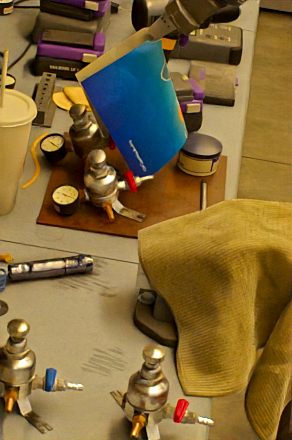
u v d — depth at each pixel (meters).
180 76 2.295
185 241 1.734
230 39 2.563
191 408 1.669
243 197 3.756
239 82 2.508
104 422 1.626
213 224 1.753
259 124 4.160
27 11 2.673
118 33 2.634
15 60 2.457
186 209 2.075
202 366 1.715
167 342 1.768
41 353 1.727
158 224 1.791
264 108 4.261
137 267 1.927
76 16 2.513
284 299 1.746
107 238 1.984
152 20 2.161
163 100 2.023
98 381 1.692
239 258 1.691
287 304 1.752
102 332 1.782
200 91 2.282
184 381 1.708
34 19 2.643
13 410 1.624
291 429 2.619
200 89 2.289
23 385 1.598
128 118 2.011
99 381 1.692
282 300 1.749
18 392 1.596
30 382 1.605
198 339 1.723
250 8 2.831
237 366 1.700
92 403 1.654
